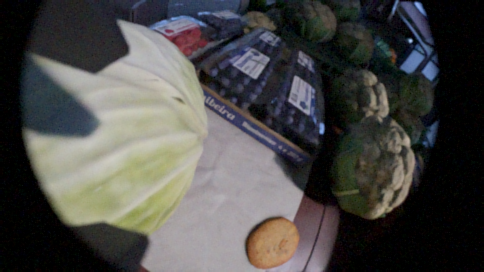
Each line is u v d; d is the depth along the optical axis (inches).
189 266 2.64
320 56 14.87
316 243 3.97
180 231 3.63
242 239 3.96
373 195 3.21
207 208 4.59
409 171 2.48
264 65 8.36
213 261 3.03
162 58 2.70
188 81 3.19
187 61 3.84
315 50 15.18
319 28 13.94
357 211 3.71
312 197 5.93
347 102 9.16
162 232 3.37
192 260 2.87
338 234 4.29
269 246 3.67
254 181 5.94
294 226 4.53
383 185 3.07
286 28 18.61
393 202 2.50
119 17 34.85
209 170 5.73
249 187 5.68
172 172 2.10
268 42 11.13
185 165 2.40
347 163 5.02
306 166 7.22
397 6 42.41
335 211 5.42
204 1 134.18
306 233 4.41
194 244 3.40
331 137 9.59
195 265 2.74
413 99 8.20
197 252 3.18
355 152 4.81
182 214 4.14
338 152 6.04
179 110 2.59
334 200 5.95
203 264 2.84
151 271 1.98
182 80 2.94
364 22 180.45
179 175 2.29
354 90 8.75
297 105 6.90
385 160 3.45
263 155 7.01
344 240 3.93
